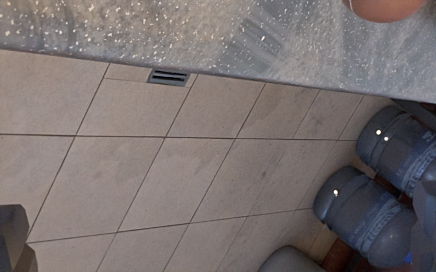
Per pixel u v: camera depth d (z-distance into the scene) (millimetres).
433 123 2607
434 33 673
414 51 664
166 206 2299
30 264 115
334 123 2787
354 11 482
